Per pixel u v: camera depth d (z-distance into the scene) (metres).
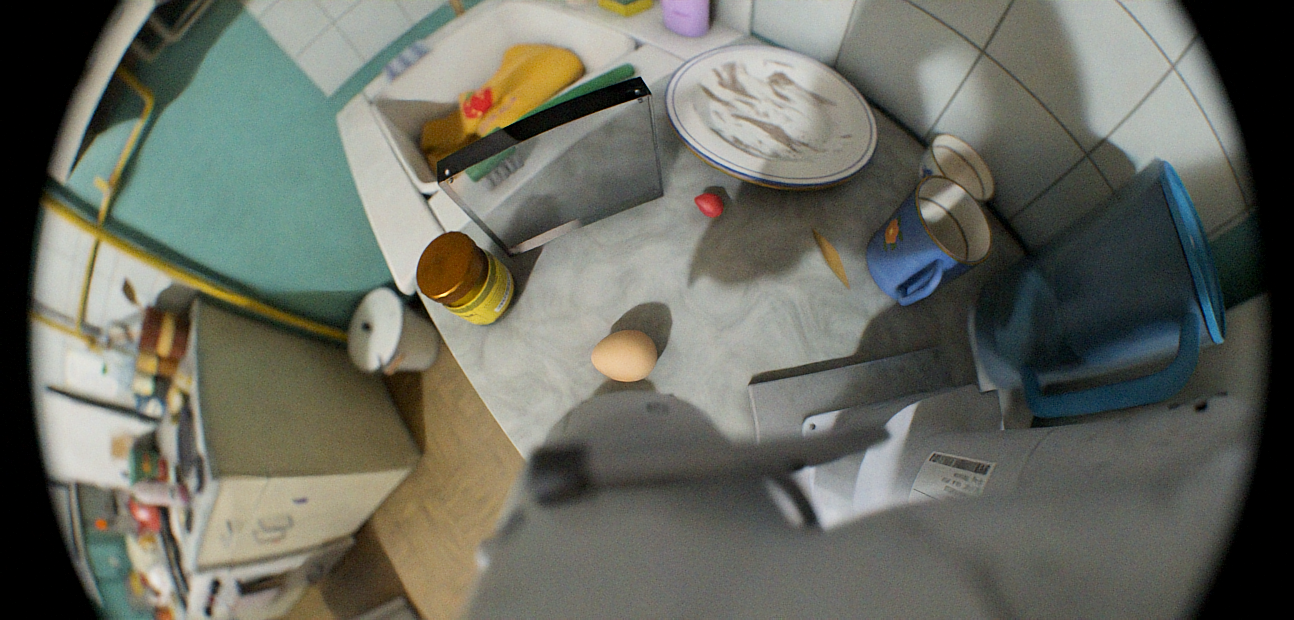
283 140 0.494
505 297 0.295
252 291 0.642
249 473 0.430
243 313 0.643
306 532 0.710
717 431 0.090
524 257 0.330
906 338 0.273
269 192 0.542
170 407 0.318
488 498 1.082
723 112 0.341
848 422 0.236
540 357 0.303
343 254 0.873
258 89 0.354
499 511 1.068
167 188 0.258
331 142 0.614
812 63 0.335
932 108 0.281
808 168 0.294
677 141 0.350
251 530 0.475
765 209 0.318
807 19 0.317
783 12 0.333
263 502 0.486
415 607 0.977
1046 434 0.081
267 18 0.255
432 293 0.238
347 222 0.816
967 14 0.163
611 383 0.291
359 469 0.800
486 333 0.314
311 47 0.395
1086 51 0.080
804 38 0.346
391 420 1.114
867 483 0.173
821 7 0.288
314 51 0.409
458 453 1.133
